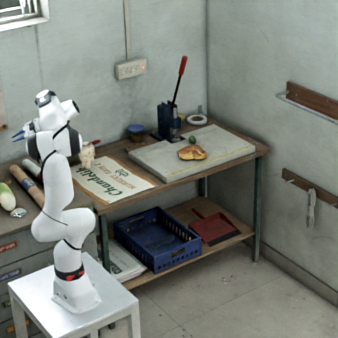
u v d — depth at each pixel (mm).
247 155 3919
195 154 3787
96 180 3709
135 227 4278
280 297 4048
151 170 3756
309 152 3779
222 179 4548
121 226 4209
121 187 3636
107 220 4334
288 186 4011
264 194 4221
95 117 3997
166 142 4009
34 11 3692
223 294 4086
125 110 4100
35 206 3335
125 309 2918
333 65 3449
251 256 4411
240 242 4550
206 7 4158
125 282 3856
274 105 3906
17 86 3643
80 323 2819
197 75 4317
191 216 4436
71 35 3714
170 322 3882
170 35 4086
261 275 4236
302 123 3758
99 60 3871
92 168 3827
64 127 2791
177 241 4185
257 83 3972
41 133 2769
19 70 3616
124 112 4101
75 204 3342
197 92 4368
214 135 4074
